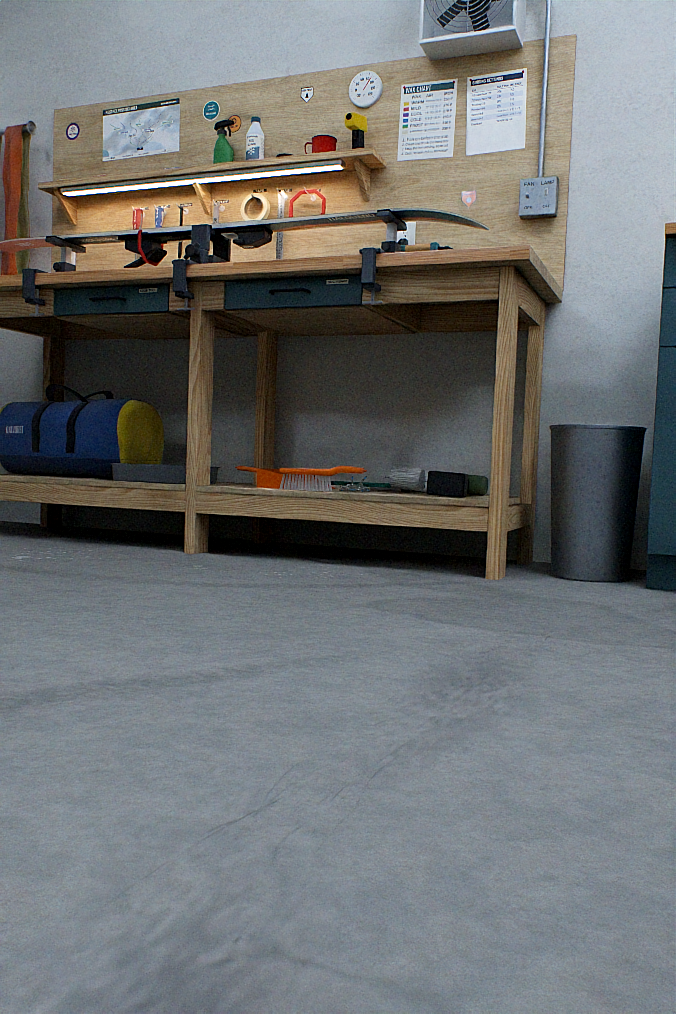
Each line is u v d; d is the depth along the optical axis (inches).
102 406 122.30
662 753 38.18
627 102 109.90
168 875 25.36
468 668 52.97
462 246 117.69
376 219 104.08
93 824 28.66
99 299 112.23
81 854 26.48
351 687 47.44
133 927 22.50
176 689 45.68
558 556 99.59
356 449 125.52
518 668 53.47
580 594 86.84
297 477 106.82
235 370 132.35
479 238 116.79
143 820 29.12
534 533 116.48
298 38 126.27
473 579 95.40
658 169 108.86
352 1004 19.64
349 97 122.85
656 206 109.13
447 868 26.47
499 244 115.82
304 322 112.90
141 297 111.36
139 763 34.50
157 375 137.59
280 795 31.75
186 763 34.70
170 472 113.28
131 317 114.14
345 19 123.46
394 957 21.58
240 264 103.13
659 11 108.07
